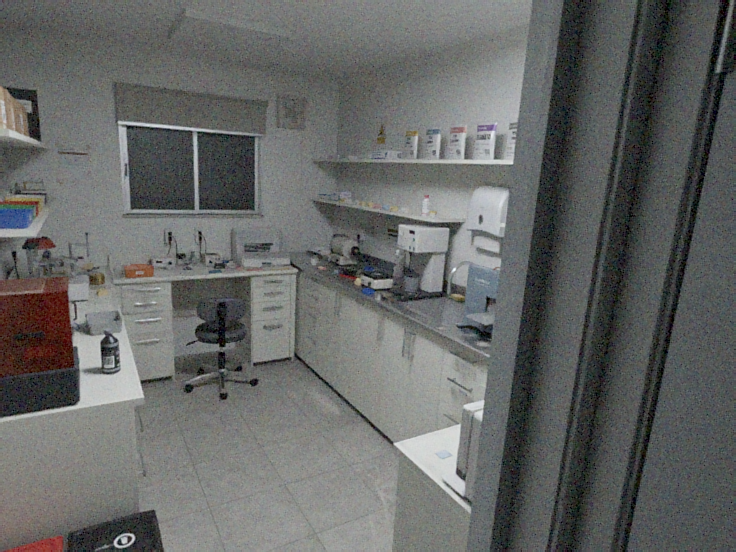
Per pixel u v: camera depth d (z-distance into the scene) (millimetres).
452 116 3124
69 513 1648
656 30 486
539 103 563
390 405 2946
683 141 481
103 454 1663
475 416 1109
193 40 3044
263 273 3853
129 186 3781
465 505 1148
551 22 521
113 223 3728
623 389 553
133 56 3550
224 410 3311
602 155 516
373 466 2773
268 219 4363
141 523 1674
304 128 4279
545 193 559
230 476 2611
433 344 2532
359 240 4295
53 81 3343
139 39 3263
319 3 2364
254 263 3959
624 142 501
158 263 3738
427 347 2580
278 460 2779
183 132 3894
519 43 2617
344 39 2978
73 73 3391
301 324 4112
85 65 3416
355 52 3283
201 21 2629
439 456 1340
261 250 4228
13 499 1549
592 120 524
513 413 621
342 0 2304
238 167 4204
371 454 2890
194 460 2734
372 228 4087
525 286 578
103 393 1699
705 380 489
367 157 3726
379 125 3879
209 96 3839
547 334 595
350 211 4404
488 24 2536
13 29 3147
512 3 2219
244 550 2113
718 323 475
